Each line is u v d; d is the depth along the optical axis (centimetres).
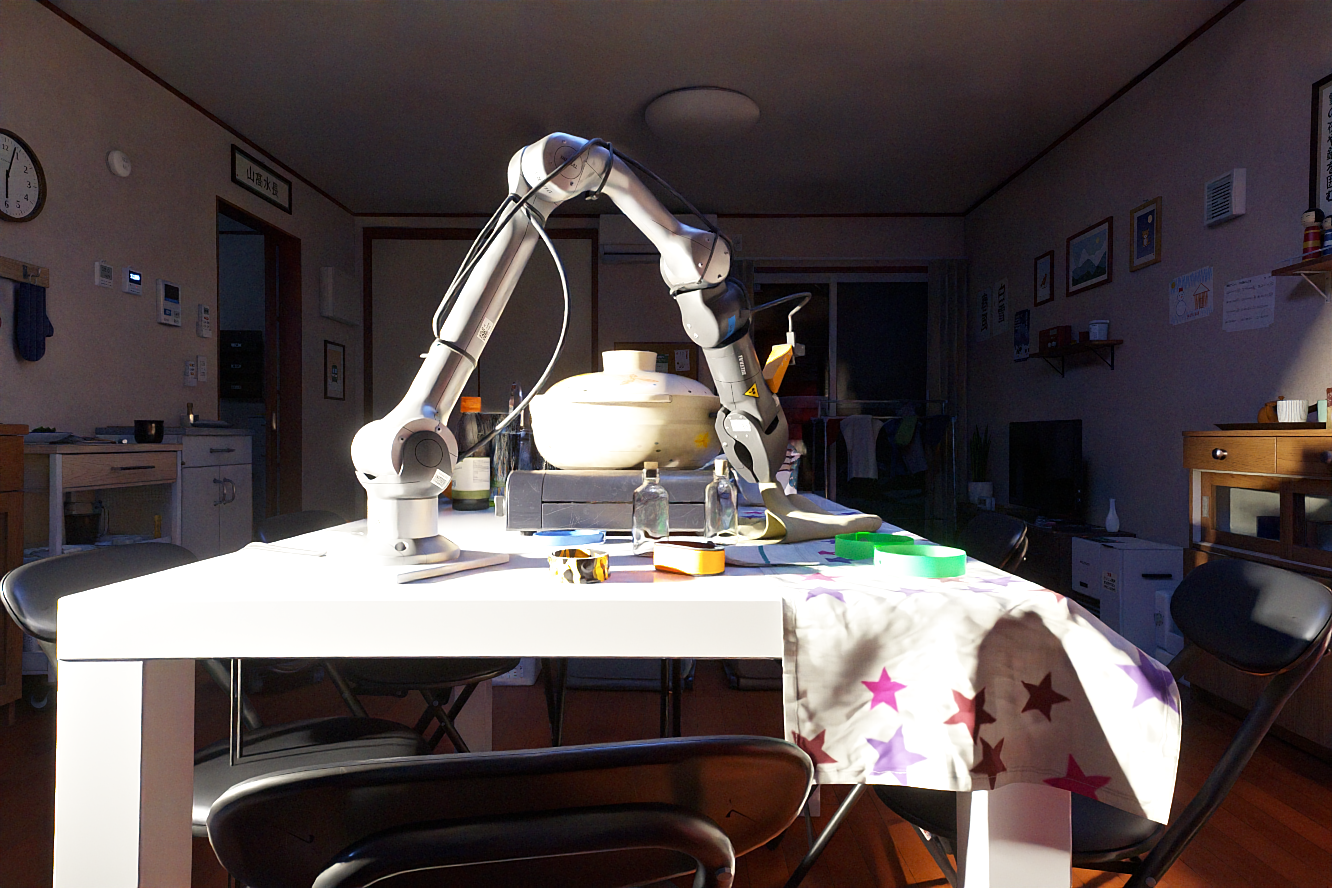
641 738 226.5
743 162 472.1
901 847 167.9
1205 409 317.0
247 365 632.1
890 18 312.2
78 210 320.4
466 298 83.8
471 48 336.4
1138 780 62.9
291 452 501.0
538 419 117.4
